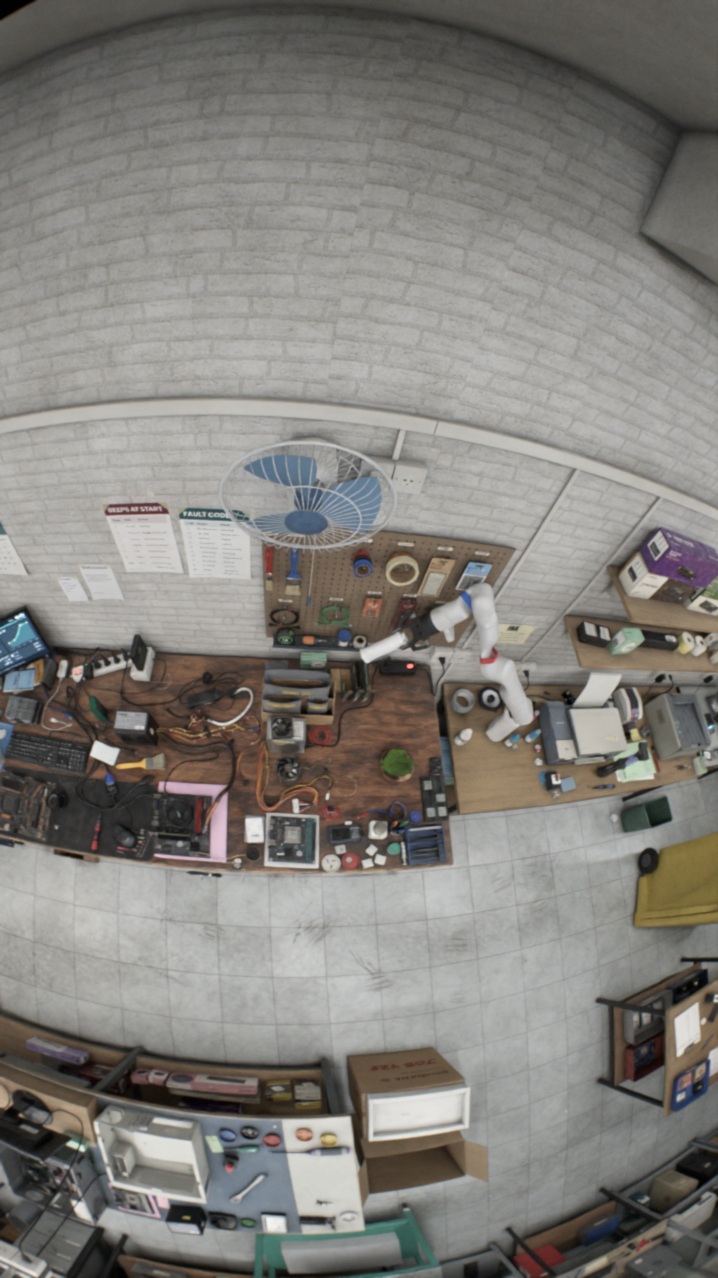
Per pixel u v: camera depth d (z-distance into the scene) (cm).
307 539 119.3
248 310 62.9
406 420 87.7
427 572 132.0
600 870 246.9
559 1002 194.6
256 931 194.5
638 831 266.7
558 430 91.8
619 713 218.3
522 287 60.6
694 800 289.2
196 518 110.0
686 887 199.6
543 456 96.7
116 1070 104.6
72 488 92.3
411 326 69.4
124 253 45.4
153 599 139.1
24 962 142.5
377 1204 99.4
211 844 134.2
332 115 28.9
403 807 156.4
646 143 25.4
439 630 133.9
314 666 178.1
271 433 90.0
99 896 180.8
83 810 128.0
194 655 171.6
